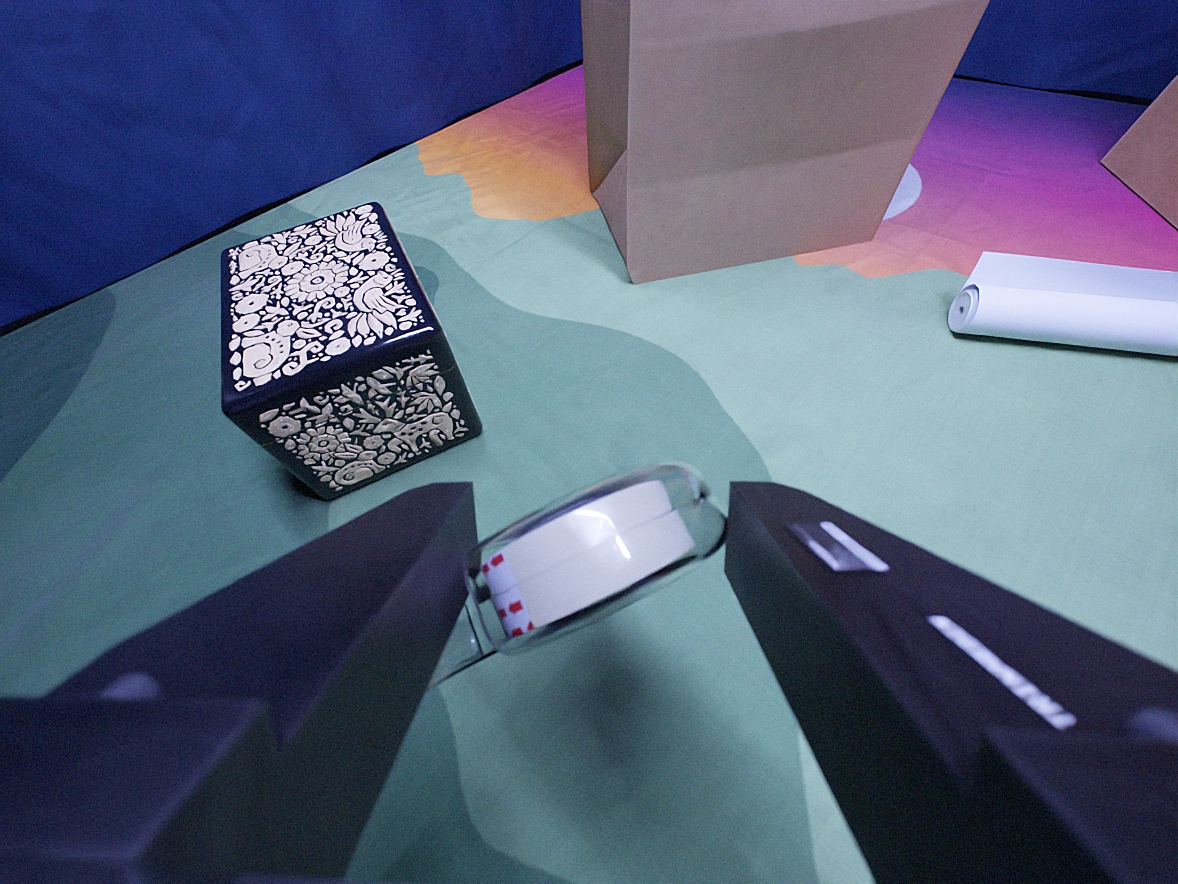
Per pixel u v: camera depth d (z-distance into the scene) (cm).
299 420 21.2
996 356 27.9
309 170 50.8
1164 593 19.5
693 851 16.2
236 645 5.9
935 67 26.3
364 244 25.9
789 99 26.1
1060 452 23.7
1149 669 5.0
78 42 35.6
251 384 19.9
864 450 25.0
